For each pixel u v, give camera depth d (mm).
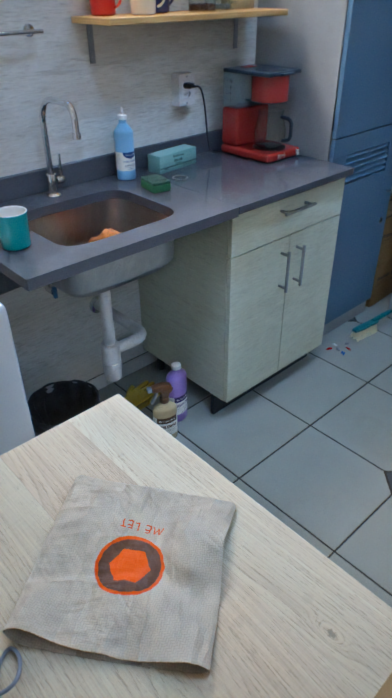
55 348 2075
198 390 2313
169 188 1757
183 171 1942
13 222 1327
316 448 2021
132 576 592
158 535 638
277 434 2085
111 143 1878
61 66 1652
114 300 2179
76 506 658
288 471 1928
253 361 2093
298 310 2166
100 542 623
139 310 2297
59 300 1998
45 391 1883
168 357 2272
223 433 2092
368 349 2561
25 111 1634
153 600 568
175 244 1940
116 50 1752
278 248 1904
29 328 1959
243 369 2068
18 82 1586
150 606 561
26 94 1616
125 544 628
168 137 2033
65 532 631
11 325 1903
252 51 2140
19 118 1630
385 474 1915
